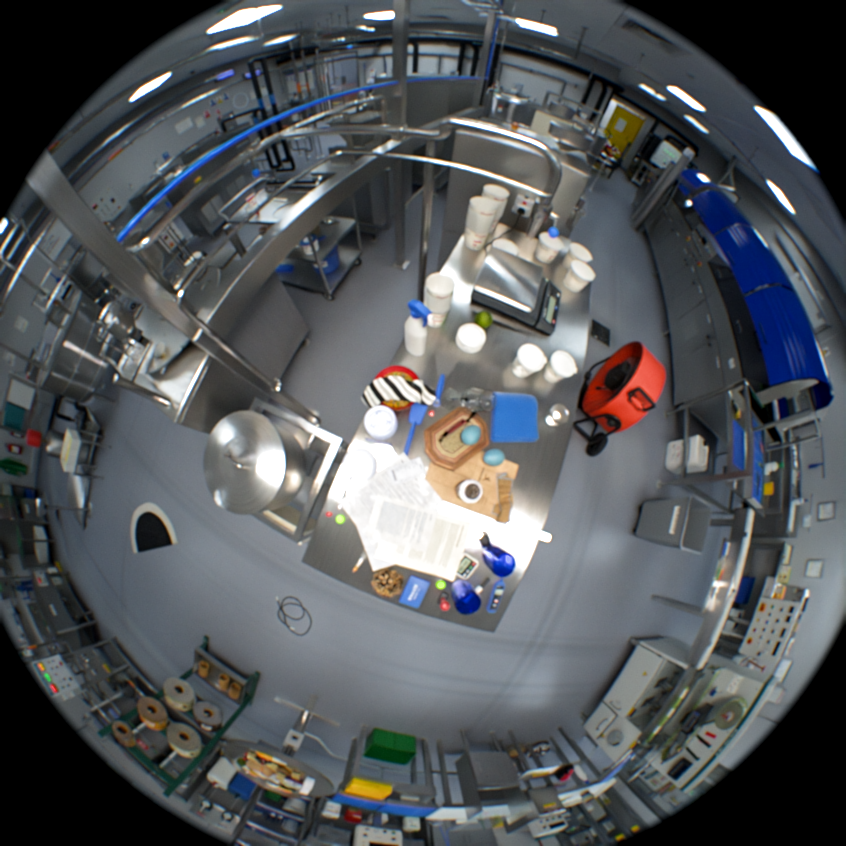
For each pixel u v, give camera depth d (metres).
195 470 1.637
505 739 1.156
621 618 1.497
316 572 1.545
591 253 2.418
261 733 0.996
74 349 0.874
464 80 1.054
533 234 0.730
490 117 2.268
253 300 1.129
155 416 1.706
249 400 1.452
